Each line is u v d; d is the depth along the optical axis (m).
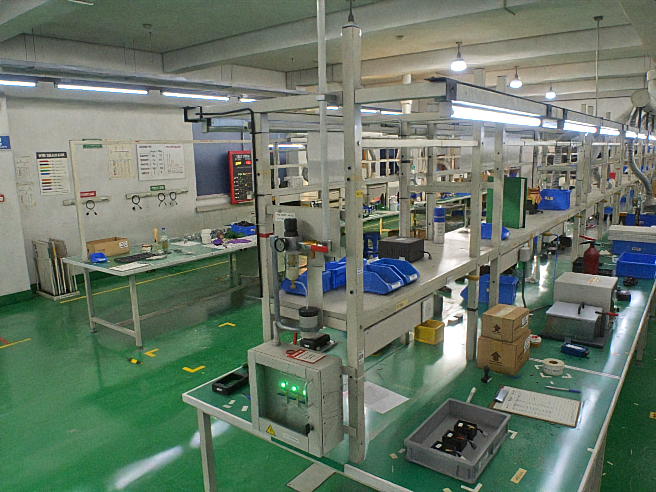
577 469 1.555
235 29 6.601
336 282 1.844
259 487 2.726
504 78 2.377
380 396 2.078
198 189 8.924
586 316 2.555
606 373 2.214
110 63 7.287
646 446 2.968
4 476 2.828
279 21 6.262
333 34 5.957
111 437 3.238
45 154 6.685
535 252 4.813
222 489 2.714
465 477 1.518
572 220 6.794
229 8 5.620
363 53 8.510
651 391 3.640
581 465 1.574
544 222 3.317
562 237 5.149
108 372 4.232
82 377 4.140
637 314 2.973
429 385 2.164
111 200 7.533
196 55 7.476
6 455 3.035
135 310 4.611
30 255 6.665
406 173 2.451
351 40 1.371
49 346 4.838
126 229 7.783
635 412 3.361
